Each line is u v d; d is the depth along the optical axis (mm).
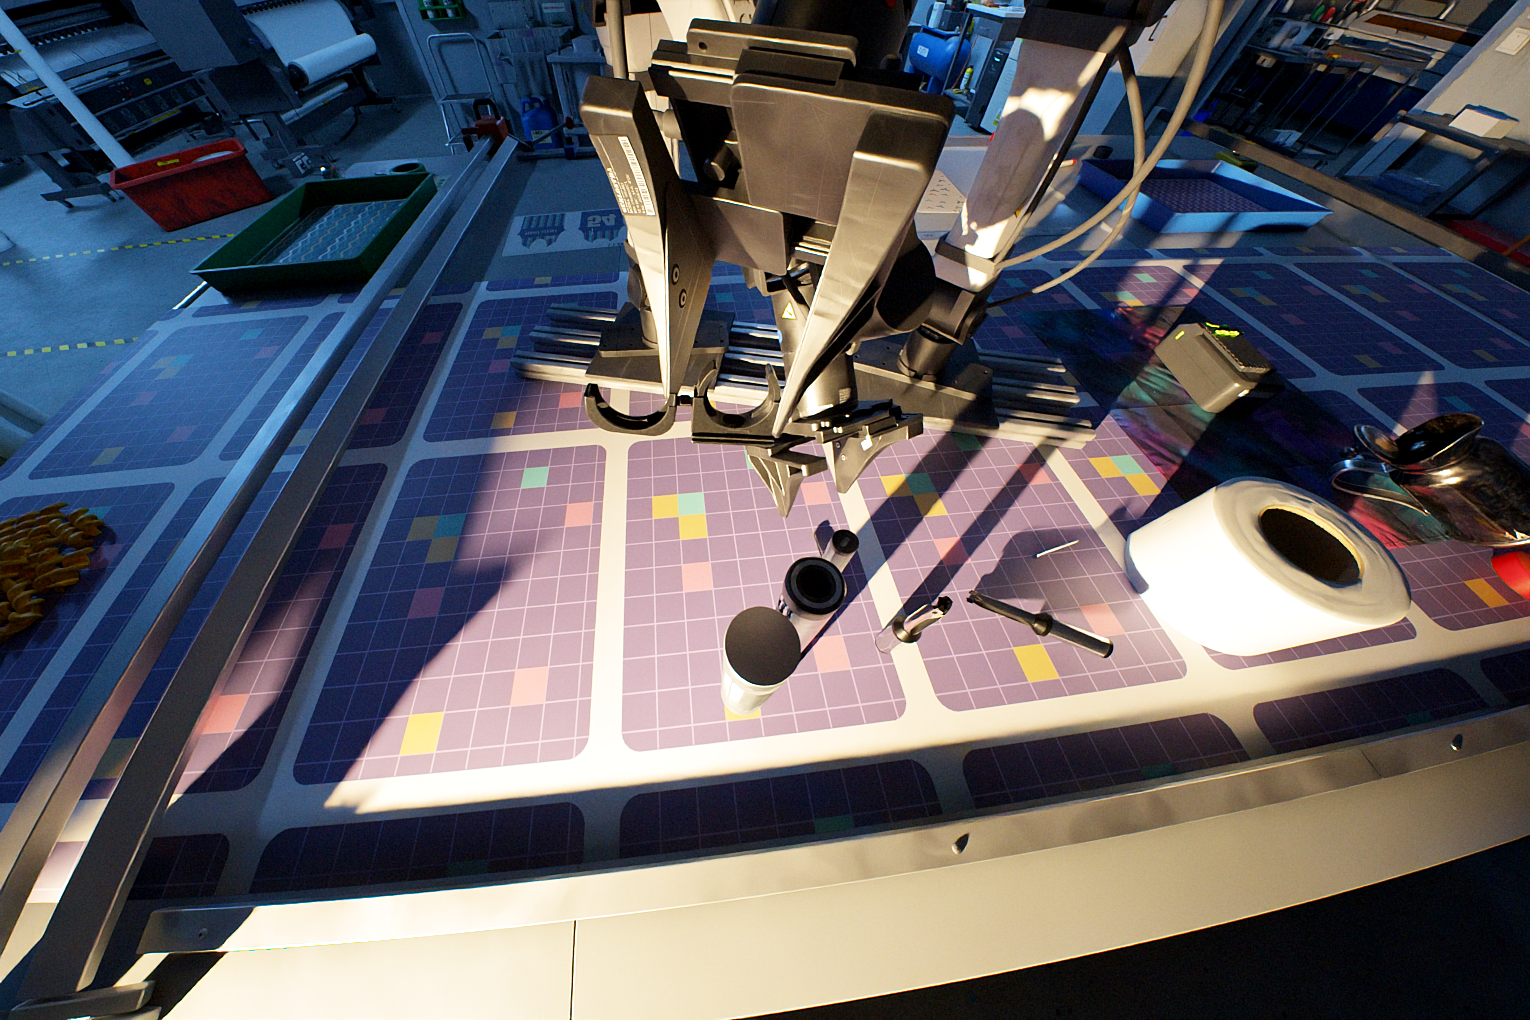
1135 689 373
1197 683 375
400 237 893
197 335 703
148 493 503
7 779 324
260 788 328
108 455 541
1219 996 807
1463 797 317
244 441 553
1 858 254
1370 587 317
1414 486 440
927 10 5142
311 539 465
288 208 947
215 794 325
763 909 291
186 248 2825
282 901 283
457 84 3366
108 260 2762
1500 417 583
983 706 366
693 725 359
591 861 306
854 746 349
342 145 4131
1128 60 261
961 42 4330
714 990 267
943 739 352
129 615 411
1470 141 1566
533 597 426
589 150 1204
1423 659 382
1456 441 400
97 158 3331
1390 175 1839
